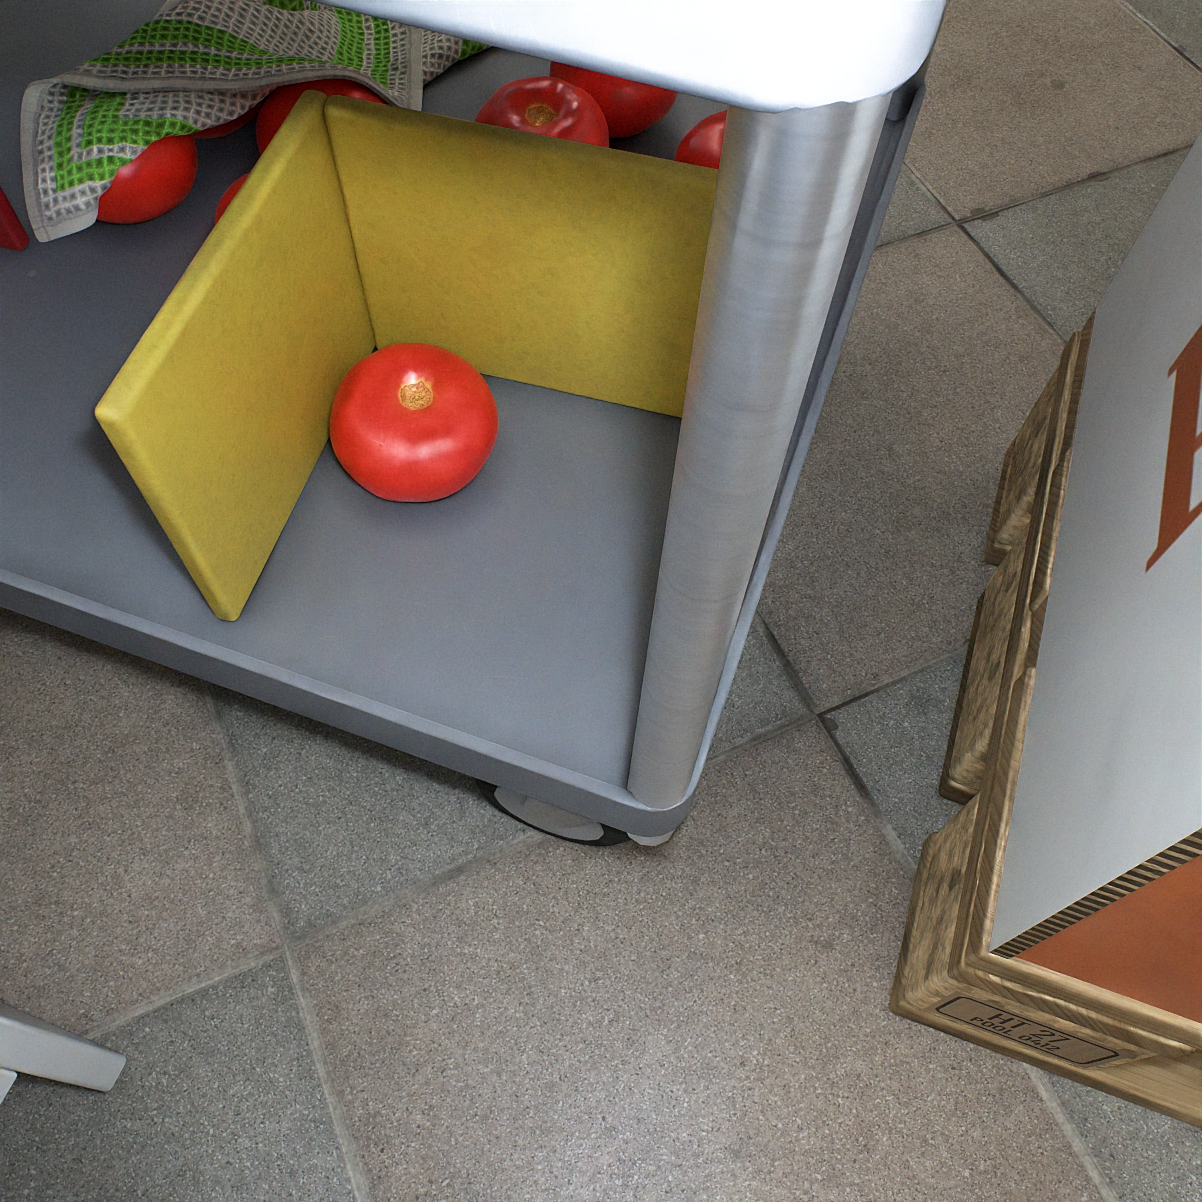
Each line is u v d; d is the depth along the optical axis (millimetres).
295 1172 511
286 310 462
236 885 579
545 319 519
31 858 584
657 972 562
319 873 583
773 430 219
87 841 590
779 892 585
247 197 416
